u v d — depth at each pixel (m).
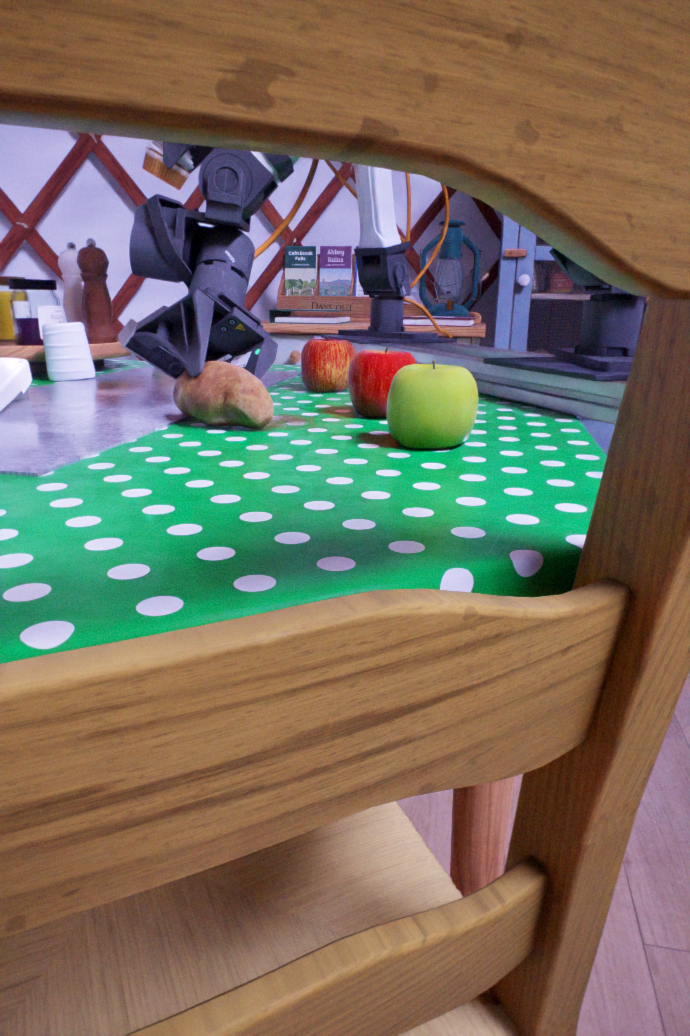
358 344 1.193
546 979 0.363
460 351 1.112
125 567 0.287
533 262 1.955
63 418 0.623
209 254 0.676
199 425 0.612
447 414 0.499
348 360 0.826
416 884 0.489
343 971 0.269
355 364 0.649
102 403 0.715
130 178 1.994
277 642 0.178
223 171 0.646
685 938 0.951
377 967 0.278
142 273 0.695
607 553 0.285
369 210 1.150
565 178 0.161
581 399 0.684
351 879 0.492
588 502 0.389
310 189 2.270
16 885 0.175
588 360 0.698
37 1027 0.393
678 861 1.083
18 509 0.363
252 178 0.654
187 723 0.175
